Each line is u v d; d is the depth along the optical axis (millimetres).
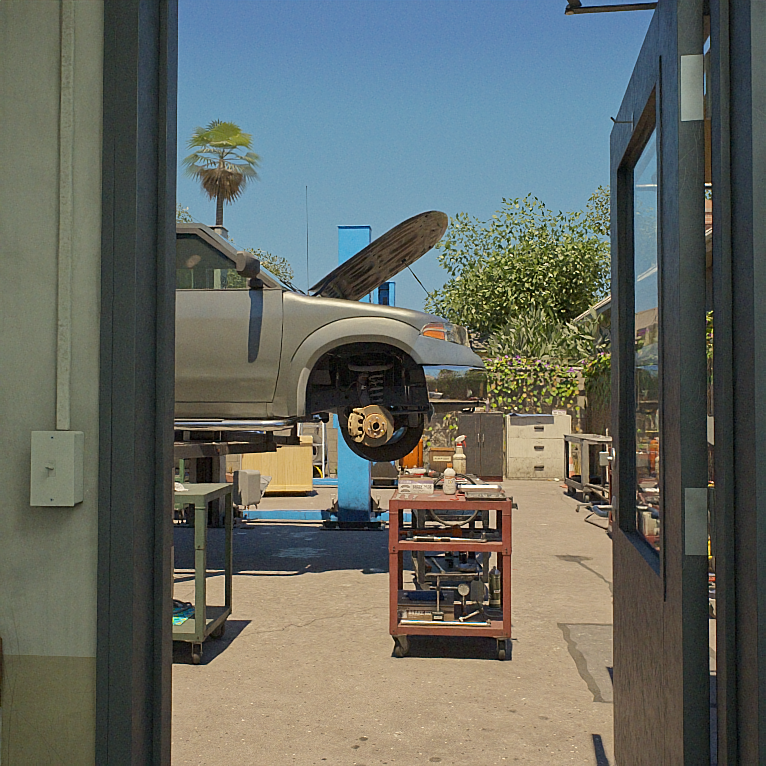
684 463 1290
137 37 1194
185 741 2873
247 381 5296
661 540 1442
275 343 5283
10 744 1192
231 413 5349
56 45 1217
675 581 1336
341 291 6452
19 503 1202
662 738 1458
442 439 13268
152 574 1248
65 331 1192
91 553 1190
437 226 6272
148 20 1233
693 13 1307
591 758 2742
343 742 2867
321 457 12756
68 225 1196
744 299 1141
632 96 1804
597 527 7756
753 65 1117
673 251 1345
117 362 1182
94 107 1209
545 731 2965
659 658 1486
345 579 5481
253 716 3101
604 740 2887
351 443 6687
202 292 5380
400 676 3554
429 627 3764
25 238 1213
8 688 1195
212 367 5314
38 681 1191
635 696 1784
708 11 1372
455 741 2877
